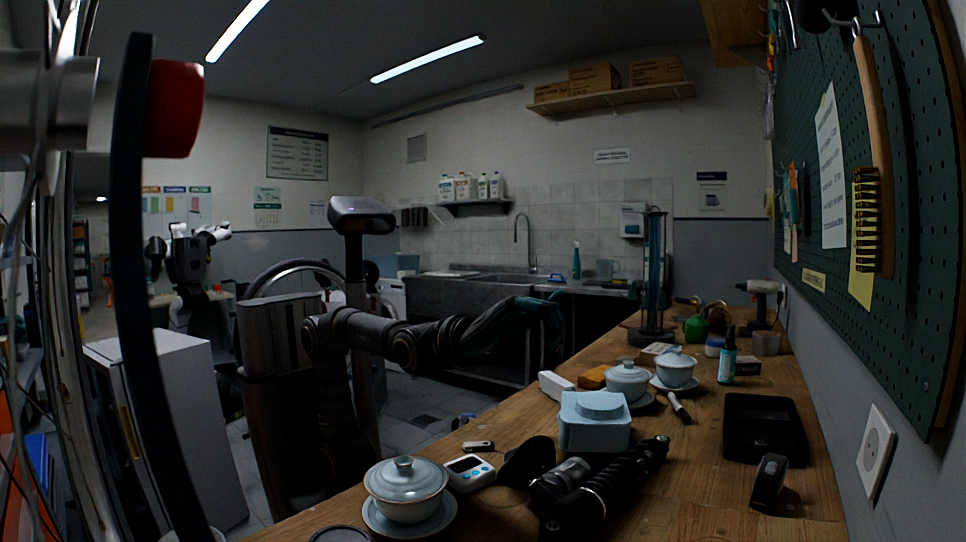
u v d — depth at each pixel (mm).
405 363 511
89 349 1035
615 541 386
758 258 2231
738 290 2325
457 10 2108
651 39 2381
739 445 505
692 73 2345
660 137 2543
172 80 82
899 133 241
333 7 1928
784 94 957
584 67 2548
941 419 164
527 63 2948
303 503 777
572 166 2957
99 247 7679
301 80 2968
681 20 2059
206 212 2965
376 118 4231
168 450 67
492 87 3309
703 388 814
